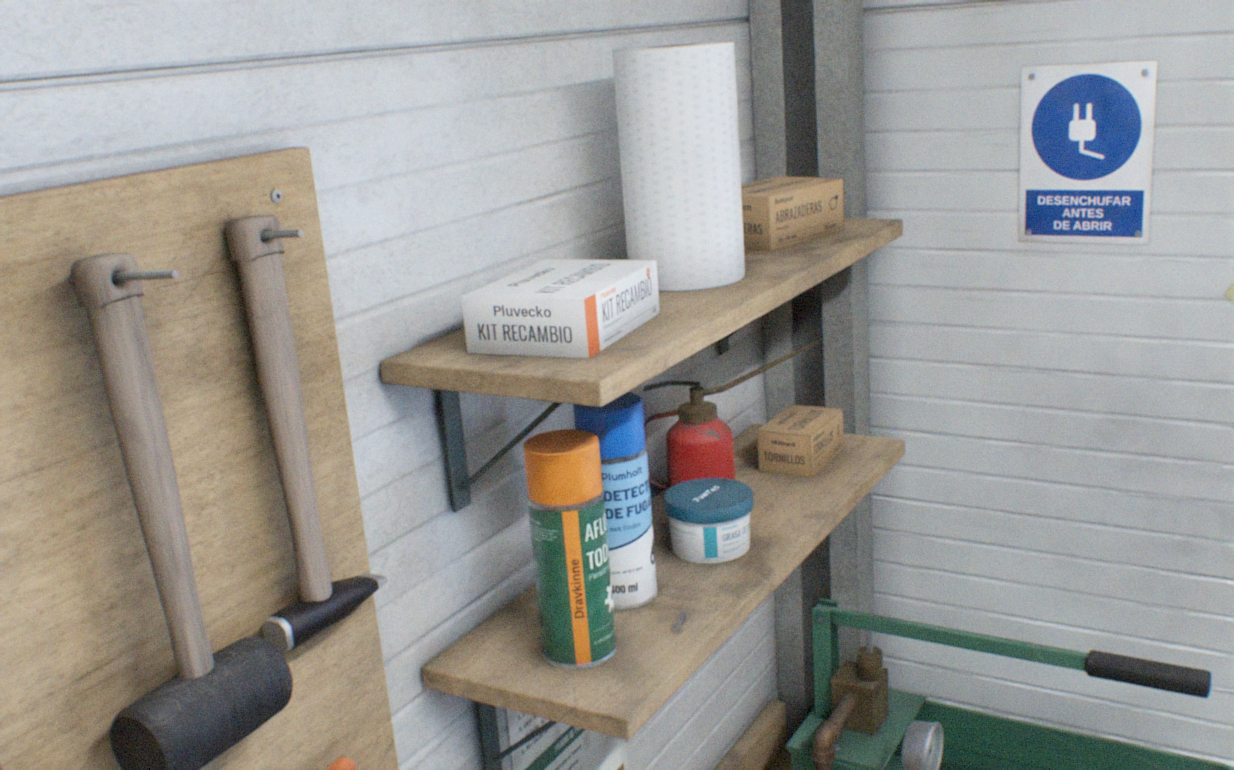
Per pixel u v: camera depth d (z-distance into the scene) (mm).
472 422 1125
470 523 1134
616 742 1404
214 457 840
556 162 1209
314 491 879
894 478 1698
